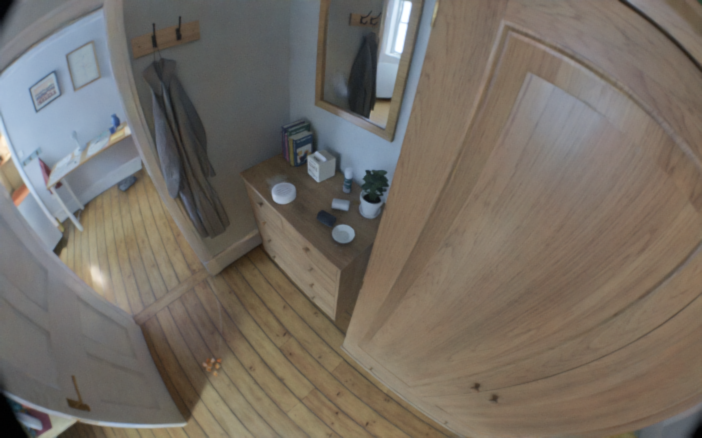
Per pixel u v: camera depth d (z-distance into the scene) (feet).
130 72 1.991
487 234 1.108
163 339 4.118
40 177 3.574
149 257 5.575
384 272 1.952
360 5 2.581
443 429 3.679
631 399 0.564
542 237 0.893
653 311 0.486
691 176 0.267
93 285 4.232
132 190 7.301
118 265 5.034
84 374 1.214
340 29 3.012
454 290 1.478
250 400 3.748
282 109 4.844
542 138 0.721
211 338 4.540
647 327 0.515
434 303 1.702
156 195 7.358
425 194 1.264
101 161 6.337
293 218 3.754
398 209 1.467
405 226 1.499
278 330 5.067
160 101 2.549
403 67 2.716
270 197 4.013
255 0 2.833
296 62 4.083
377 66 3.003
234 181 4.896
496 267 1.156
